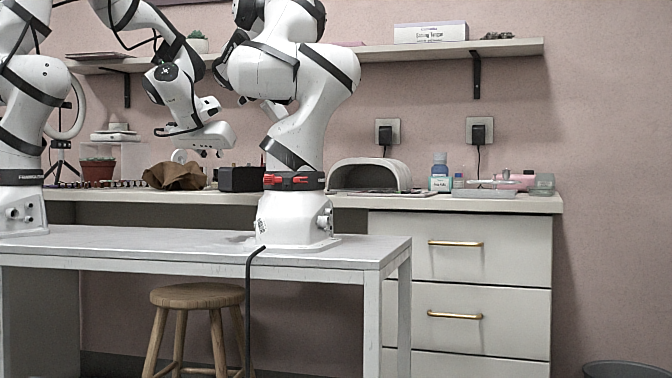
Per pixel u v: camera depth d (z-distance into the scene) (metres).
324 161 2.277
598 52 1.999
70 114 2.586
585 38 2.009
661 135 1.956
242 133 2.366
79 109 2.453
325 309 2.296
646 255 1.981
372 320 1.068
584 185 2.026
